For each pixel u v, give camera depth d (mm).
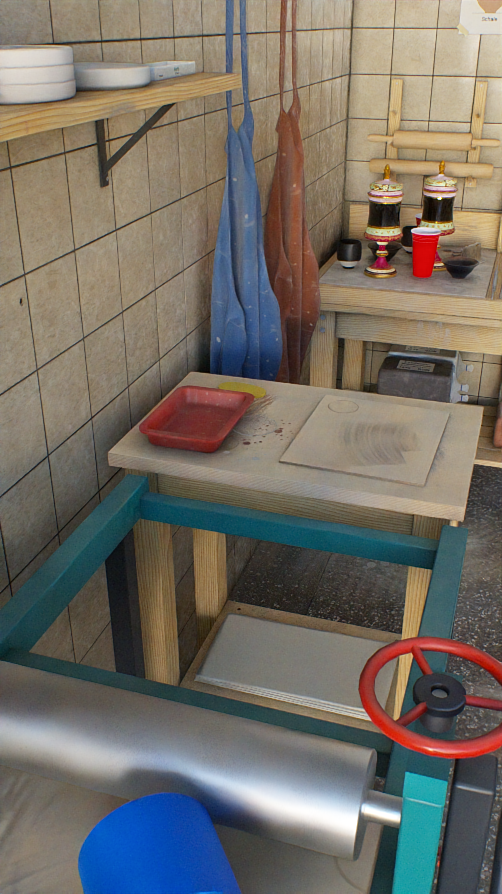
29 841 757
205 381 1762
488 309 2616
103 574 1650
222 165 1962
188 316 1890
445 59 2970
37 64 876
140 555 1585
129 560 1410
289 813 676
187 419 1587
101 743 722
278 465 1434
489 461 2955
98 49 1352
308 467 1426
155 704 747
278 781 682
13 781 816
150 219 1628
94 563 1283
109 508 1346
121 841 635
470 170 3041
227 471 1417
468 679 2223
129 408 1658
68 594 1215
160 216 1670
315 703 1714
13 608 1118
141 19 1479
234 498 1471
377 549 1311
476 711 2121
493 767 651
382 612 2472
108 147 1429
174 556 2022
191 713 737
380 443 1497
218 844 659
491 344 2702
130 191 1530
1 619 1098
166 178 1673
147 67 1094
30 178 1220
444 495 1345
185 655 2207
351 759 690
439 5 2903
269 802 680
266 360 2069
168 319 1783
